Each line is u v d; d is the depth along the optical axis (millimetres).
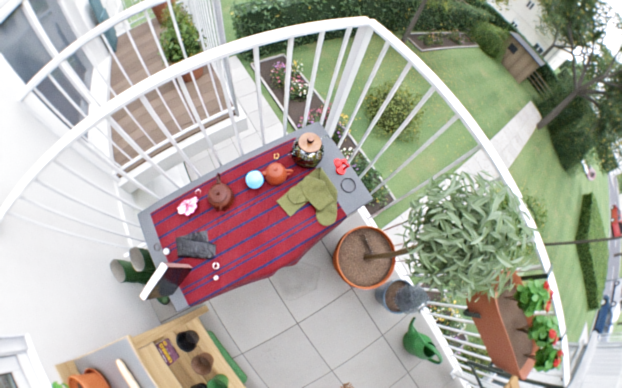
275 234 833
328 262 1350
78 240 682
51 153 300
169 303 1103
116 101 373
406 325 1280
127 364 370
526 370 401
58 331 320
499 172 482
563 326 359
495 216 321
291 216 865
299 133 990
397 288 1112
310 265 1328
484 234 334
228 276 755
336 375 1117
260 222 838
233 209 837
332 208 888
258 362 1083
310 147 837
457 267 385
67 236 607
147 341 485
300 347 1154
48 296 354
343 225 1440
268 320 1183
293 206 874
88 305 559
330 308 1260
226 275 755
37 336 211
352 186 946
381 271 1109
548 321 340
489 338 516
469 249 388
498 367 504
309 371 1107
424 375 1163
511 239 306
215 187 788
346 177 955
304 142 840
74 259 601
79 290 548
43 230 452
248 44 476
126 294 887
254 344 1119
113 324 653
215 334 1098
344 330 1225
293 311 1223
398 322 1282
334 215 886
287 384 1057
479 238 322
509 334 461
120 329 679
